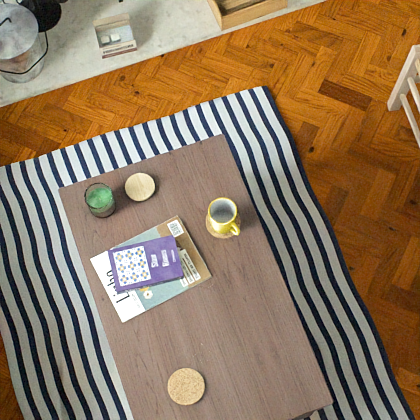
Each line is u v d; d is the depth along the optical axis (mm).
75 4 3254
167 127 3091
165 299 2446
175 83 3163
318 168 3034
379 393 2757
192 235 2514
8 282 2917
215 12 3169
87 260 2498
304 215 2965
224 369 2381
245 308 2437
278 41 3209
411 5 3243
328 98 3124
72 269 2931
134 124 3113
